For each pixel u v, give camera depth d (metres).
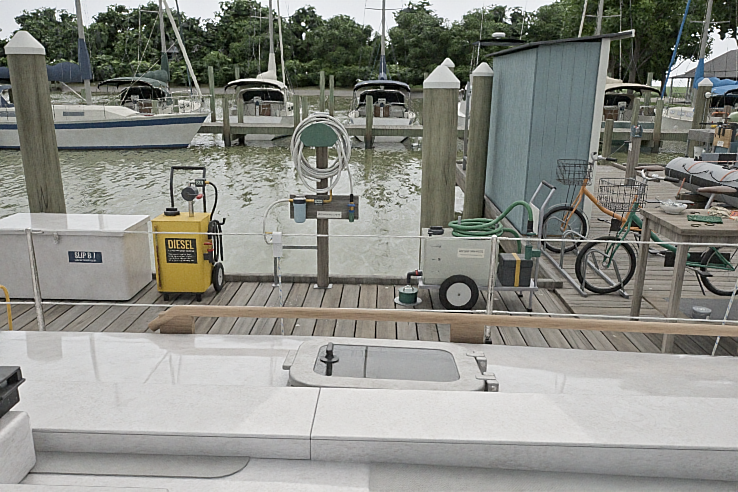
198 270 4.625
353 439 0.981
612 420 1.039
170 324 1.646
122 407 1.060
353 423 1.020
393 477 0.951
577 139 6.586
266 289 5.018
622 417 1.049
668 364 1.509
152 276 5.223
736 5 40.836
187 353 1.459
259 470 0.964
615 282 5.312
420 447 0.982
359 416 1.041
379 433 0.992
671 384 1.364
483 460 0.985
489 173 9.004
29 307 4.554
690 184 7.885
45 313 4.445
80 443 0.998
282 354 1.463
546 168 6.678
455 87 4.873
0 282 4.677
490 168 8.929
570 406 1.082
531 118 6.550
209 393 1.111
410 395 1.113
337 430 0.999
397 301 4.761
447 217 5.124
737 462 0.972
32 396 1.093
